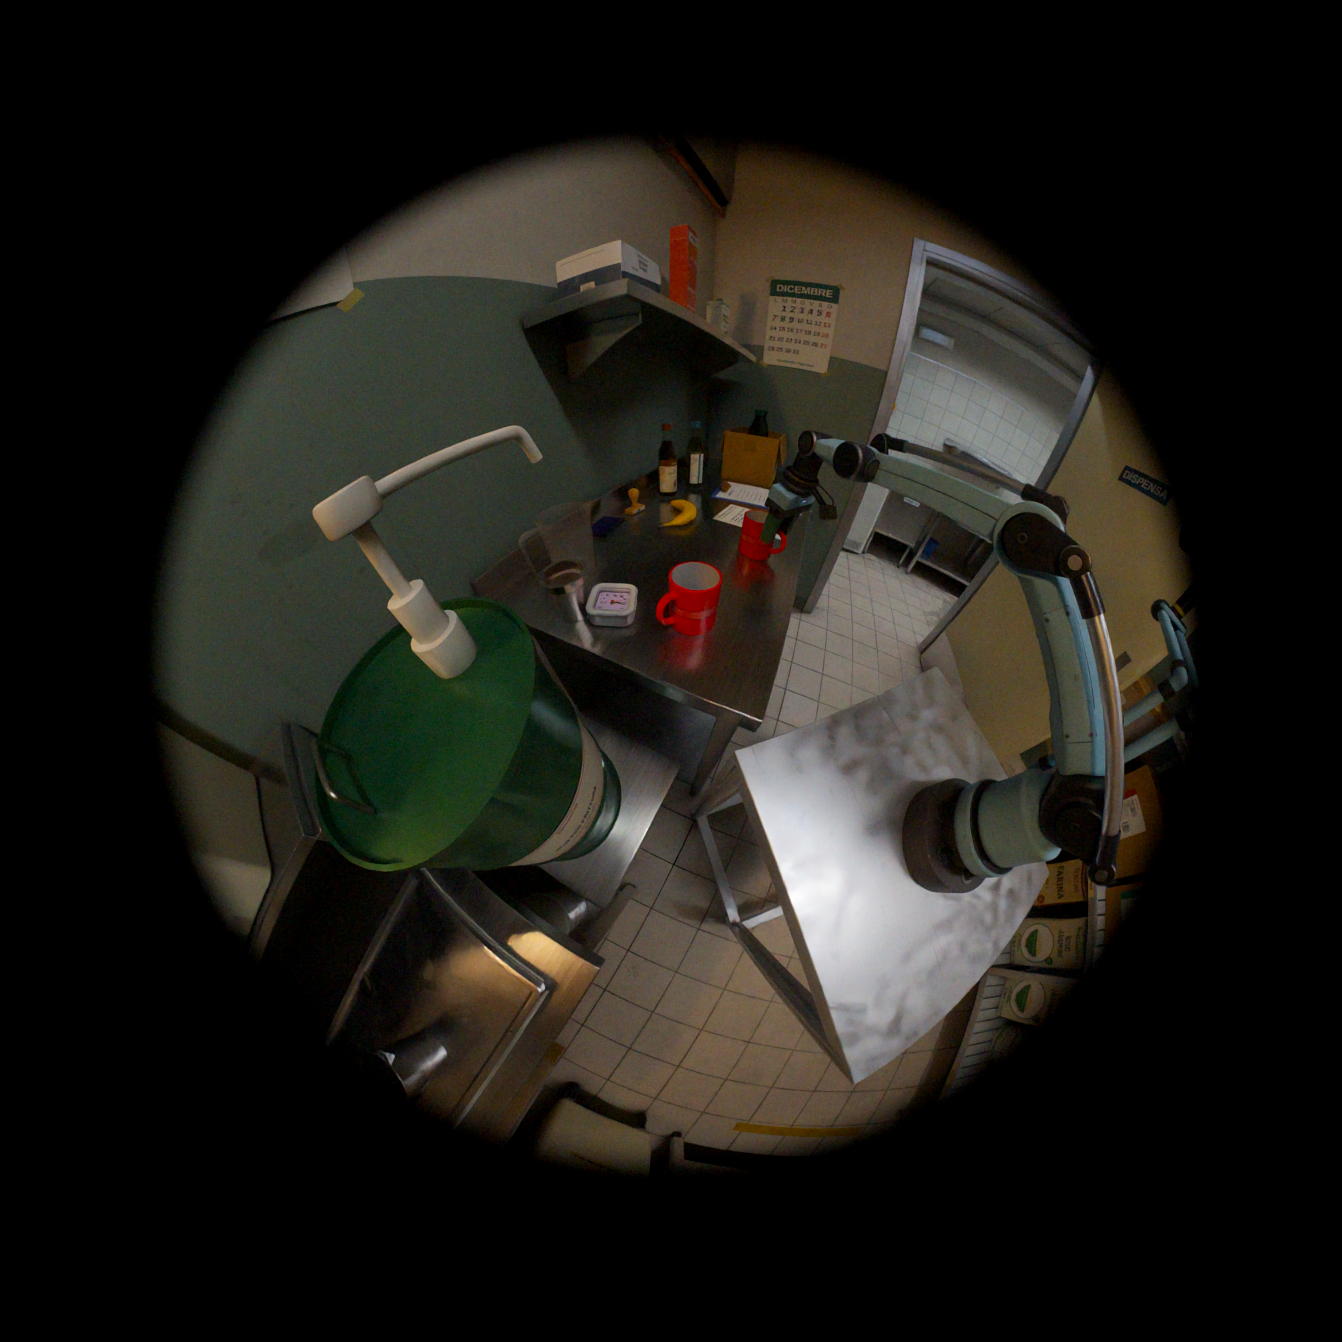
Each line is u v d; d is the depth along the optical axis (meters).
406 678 0.208
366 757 0.152
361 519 0.096
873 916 0.187
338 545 0.211
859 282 0.360
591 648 0.424
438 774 0.155
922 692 0.380
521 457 0.451
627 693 1.122
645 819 0.502
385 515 0.264
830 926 0.190
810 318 0.573
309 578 0.183
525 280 0.197
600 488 0.726
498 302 0.199
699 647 0.427
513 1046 0.117
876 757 0.317
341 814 0.115
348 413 0.139
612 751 0.595
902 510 1.859
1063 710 0.091
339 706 0.176
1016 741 0.584
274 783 0.108
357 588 0.261
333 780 0.131
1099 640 0.053
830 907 0.205
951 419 1.295
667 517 0.728
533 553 0.570
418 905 0.227
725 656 0.416
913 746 0.321
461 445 0.145
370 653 0.218
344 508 0.083
